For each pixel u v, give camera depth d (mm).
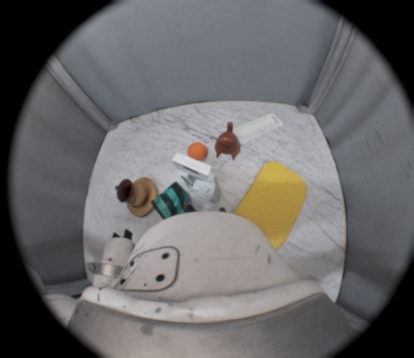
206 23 125
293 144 319
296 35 116
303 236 241
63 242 177
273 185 249
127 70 222
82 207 311
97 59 123
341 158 260
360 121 149
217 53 218
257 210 237
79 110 237
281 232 218
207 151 332
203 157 307
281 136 330
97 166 373
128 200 239
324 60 154
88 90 214
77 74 122
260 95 366
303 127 338
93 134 355
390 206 80
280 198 239
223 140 267
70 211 242
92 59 111
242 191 291
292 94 327
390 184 84
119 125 434
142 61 207
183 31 144
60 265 122
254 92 354
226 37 168
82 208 310
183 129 367
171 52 205
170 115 399
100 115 341
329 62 140
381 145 100
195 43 185
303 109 341
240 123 355
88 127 316
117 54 150
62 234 183
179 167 208
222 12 93
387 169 90
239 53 216
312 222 248
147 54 189
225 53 218
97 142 390
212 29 144
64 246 175
